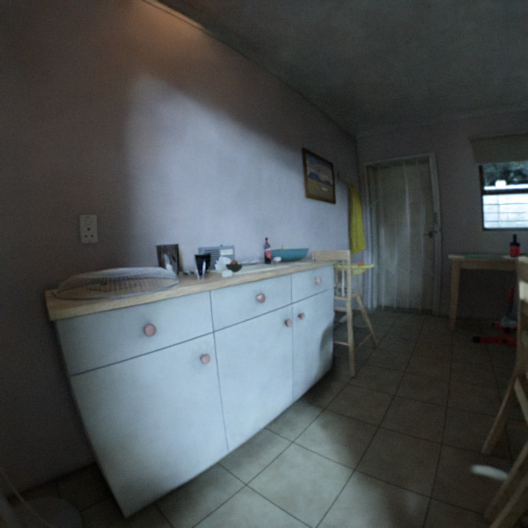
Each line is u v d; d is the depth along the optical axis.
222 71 1.359
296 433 1.113
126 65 0.913
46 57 0.649
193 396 0.794
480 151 2.080
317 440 1.047
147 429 0.657
